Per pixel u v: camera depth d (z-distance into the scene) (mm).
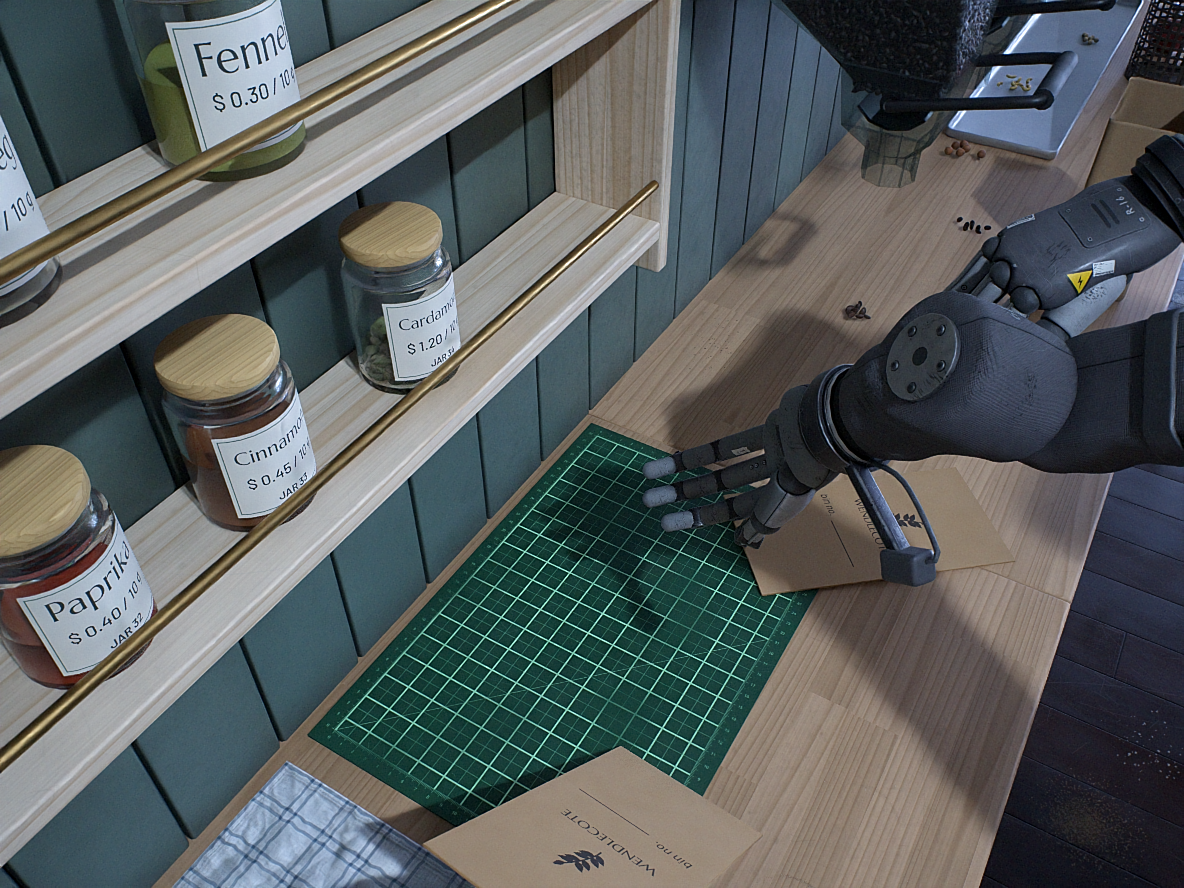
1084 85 1727
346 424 651
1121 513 2230
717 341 1211
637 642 886
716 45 1058
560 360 1004
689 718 830
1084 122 1631
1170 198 571
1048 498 1014
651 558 957
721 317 1246
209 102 447
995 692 849
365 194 665
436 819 771
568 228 827
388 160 511
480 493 957
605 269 781
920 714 834
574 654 878
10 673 513
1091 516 995
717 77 1090
